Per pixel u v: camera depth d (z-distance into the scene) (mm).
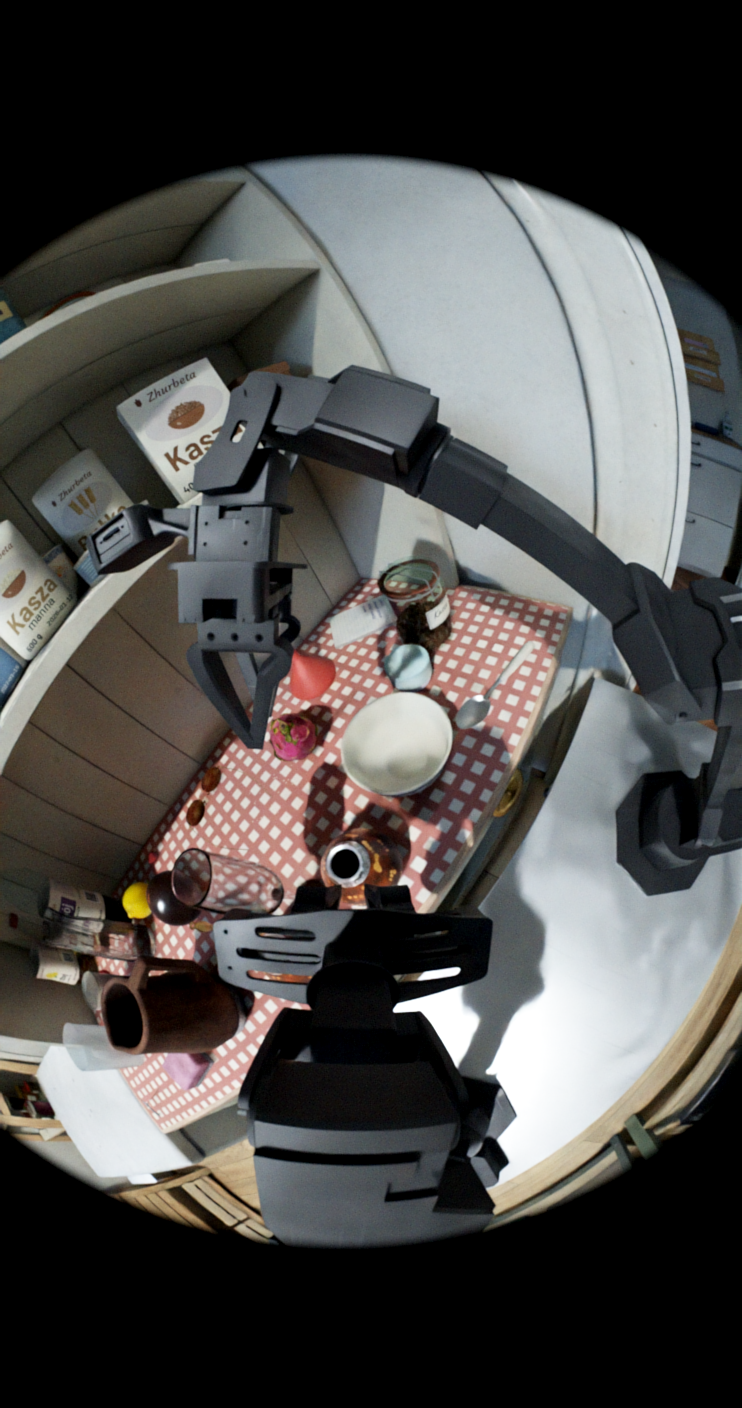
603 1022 181
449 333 212
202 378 217
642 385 115
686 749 342
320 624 717
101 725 433
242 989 314
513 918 356
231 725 179
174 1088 194
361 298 198
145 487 356
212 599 124
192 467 283
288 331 261
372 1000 82
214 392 237
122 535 138
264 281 137
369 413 96
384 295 183
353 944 130
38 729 346
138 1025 197
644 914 254
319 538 637
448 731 369
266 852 440
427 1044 60
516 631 486
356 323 222
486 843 958
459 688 472
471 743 414
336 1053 62
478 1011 285
